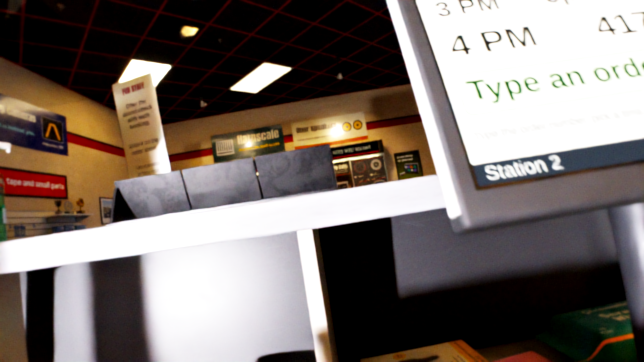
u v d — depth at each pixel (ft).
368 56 19.495
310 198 1.341
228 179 1.506
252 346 1.876
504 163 0.710
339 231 1.980
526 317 1.837
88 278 1.989
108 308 1.950
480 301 1.867
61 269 2.007
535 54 0.798
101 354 1.900
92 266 2.003
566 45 0.802
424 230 1.958
